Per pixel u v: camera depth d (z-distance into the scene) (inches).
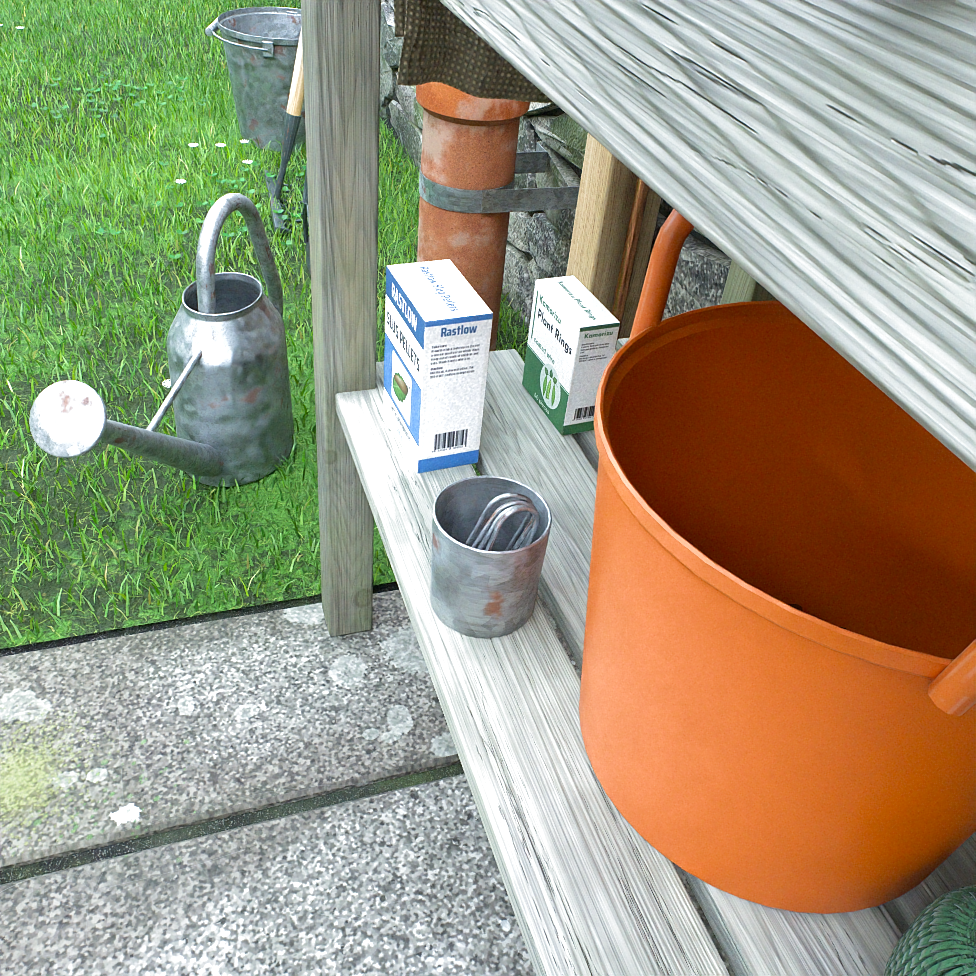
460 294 25.86
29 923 28.39
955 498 20.66
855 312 5.59
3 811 31.10
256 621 38.41
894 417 20.88
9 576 39.15
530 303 58.95
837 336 5.76
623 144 8.00
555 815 19.37
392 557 25.25
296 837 31.22
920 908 18.51
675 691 15.74
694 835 17.63
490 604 22.11
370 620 38.07
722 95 6.56
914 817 15.36
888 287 5.31
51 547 40.42
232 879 29.94
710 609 14.06
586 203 41.55
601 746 19.26
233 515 43.24
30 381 50.09
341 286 28.35
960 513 20.66
